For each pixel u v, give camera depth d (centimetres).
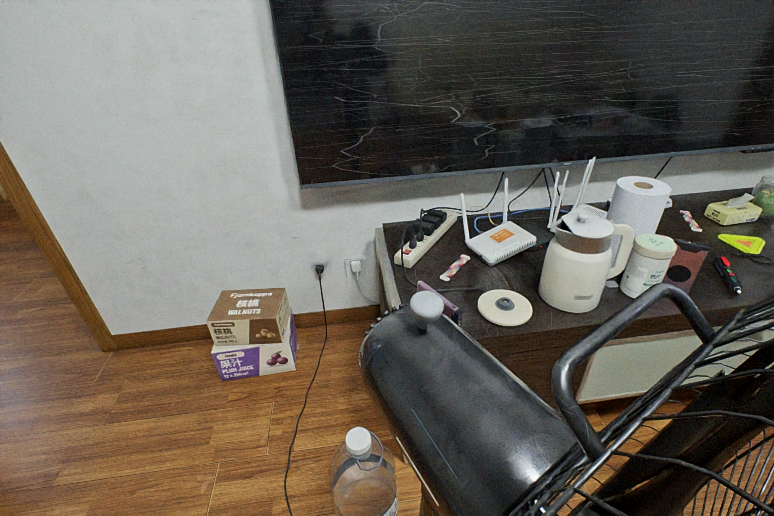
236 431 130.2
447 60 111.0
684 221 133.3
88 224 133.6
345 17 102.3
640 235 99.1
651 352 104.3
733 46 119.1
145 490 115.5
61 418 137.0
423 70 111.6
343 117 115.7
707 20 114.1
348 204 141.9
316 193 138.1
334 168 123.7
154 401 141.3
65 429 133.3
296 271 154.5
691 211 138.8
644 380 110.8
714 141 135.7
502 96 118.3
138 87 113.7
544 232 126.5
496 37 109.4
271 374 149.4
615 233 93.4
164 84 114.1
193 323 161.7
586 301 96.0
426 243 122.0
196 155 126.0
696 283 105.9
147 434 130.6
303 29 102.6
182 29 107.6
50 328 175.9
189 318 160.1
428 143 123.2
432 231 125.2
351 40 105.3
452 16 105.3
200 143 124.1
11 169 120.1
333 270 156.4
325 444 125.2
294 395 141.1
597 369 105.3
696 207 141.1
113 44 107.4
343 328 168.5
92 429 132.9
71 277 142.2
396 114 117.2
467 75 113.8
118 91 113.6
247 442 126.8
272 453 123.4
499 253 115.3
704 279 107.2
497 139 125.4
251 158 128.7
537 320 96.6
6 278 210.3
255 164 129.9
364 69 109.5
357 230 148.1
